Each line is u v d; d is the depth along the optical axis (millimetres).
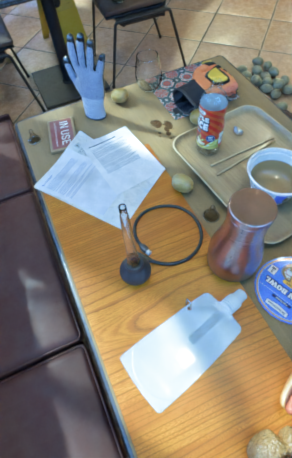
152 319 647
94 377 862
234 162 851
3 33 1796
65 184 847
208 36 2514
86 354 895
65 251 742
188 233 748
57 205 814
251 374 583
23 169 1280
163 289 680
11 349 907
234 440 532
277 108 961
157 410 560
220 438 535
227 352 606
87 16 2800
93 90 894
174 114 970
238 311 646
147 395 574
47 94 2197
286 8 2673
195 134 912
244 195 551
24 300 981
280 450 468
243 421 545
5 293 1003
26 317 951
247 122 930
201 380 583
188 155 874
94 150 909
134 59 2403
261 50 2375
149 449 532
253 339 615
